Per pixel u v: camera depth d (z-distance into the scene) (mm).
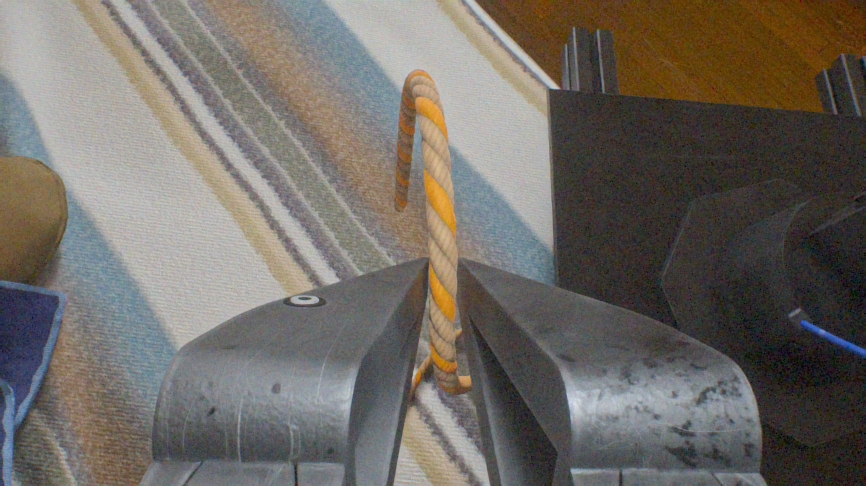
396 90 536
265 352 58
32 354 414
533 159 526
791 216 375
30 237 420
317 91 526
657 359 59
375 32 559
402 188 237
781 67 1444
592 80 507
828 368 368
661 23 1456
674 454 54
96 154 482
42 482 392
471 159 516
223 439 53
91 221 461
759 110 505
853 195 384
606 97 493
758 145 491
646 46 1424
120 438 407
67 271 445
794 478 394
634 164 472
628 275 436
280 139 505
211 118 505
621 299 429
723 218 452
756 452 54
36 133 484
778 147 493
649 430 54
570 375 56
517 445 91
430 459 422
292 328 66
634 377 56
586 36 523
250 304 450
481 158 518
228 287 453
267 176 491
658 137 484
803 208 376
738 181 476
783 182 470
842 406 406
